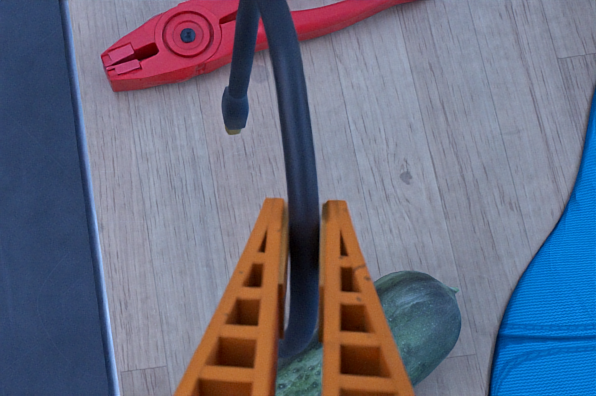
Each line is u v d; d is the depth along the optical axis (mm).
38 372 1494
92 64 661
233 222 624
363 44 648
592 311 588
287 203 228
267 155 634
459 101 632
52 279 1530
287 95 219
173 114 646
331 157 630
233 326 196
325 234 217
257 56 652
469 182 618
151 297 616
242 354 196
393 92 638
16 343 1509
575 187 610
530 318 591
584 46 635
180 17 640
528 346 587
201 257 620
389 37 648
